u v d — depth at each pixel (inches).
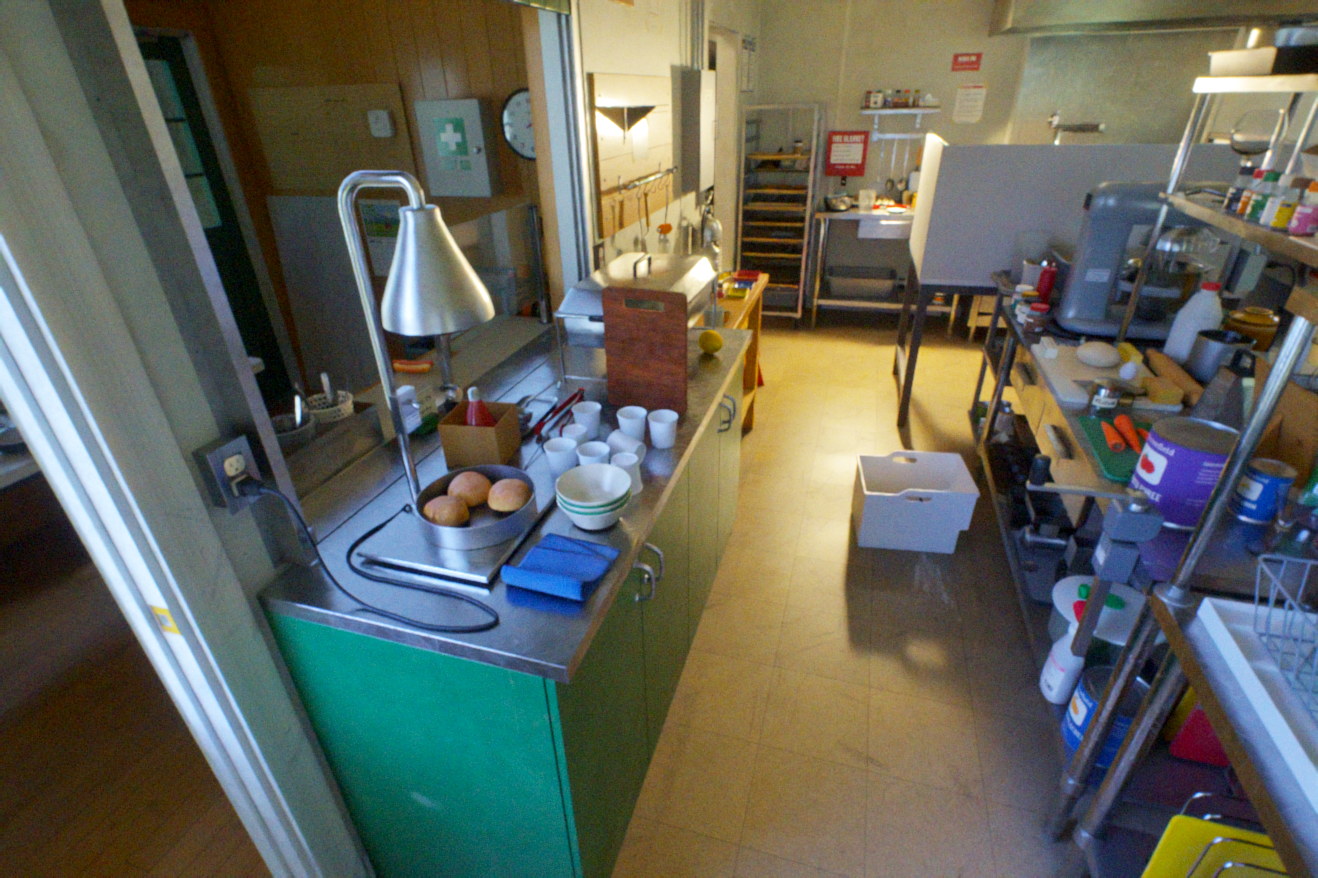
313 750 52.87
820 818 66.49
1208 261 112.45
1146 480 52.20
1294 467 54.34
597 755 49.65
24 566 106.44
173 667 42.29
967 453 132.06
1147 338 88.66
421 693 44.26
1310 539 49.74
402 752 48.93
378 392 75.21
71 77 31.49
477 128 123.11
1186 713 59.70
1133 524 47.62
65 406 32.98
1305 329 34.91
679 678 77.39
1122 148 108.29
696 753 73.38
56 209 31.05
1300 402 52.01
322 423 58.75
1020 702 78.44
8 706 81.43
